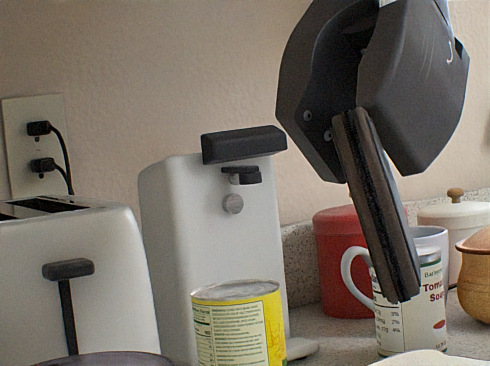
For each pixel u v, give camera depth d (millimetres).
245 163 983
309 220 1240
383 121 535
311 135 568
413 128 547
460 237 1197
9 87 1051
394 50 535
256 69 1206
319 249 1153
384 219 475
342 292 1129
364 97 531
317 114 569
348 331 1077
